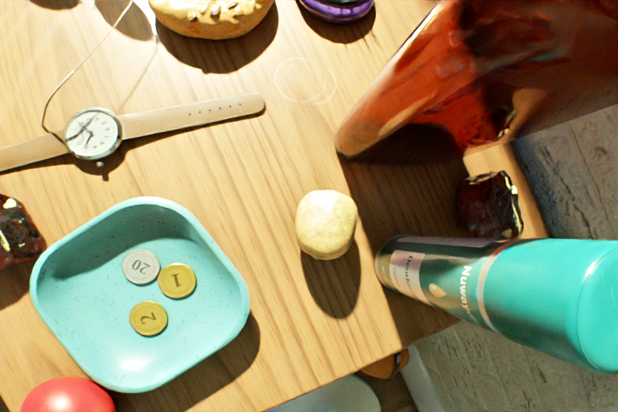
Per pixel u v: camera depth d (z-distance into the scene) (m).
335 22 0.250
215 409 0.229
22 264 0.216
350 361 0.245
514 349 0.424
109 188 0.228
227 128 0.242
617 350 0.090
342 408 1.020
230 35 0.235
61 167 0.224
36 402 0.173
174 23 0.221
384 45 0.263
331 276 0.247
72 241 0.200
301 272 0.244
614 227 0.230
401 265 0.208
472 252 0.150
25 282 0.216
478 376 0.563
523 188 0.274
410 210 0.258
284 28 0.252
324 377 0.242
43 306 0.195
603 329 0.090
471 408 0.654
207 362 0.231
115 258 0.220
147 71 0.236
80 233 0.200
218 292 0.225
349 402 1.028
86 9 0.231
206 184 0.238
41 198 0.221
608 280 0.091
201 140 0.239
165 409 0.224
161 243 0.225
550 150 0.257
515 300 0.113
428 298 0.181
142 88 0.235
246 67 0.246
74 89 0.228
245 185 0.241
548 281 0.102
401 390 1.089
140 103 0.234
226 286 0.224
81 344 0.201
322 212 0.202
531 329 0.107
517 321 0.113
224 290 0.224
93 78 0.230
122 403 0.220
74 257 0.211
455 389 0.696
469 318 0.149
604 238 0.243
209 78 0.242
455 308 0.156
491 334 0.466
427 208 0.260
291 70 0.251
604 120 0.205
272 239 0.242
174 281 0.223
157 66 0.237
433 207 0.261
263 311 0.238
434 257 0.175
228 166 0.241
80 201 0.225
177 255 0.226
